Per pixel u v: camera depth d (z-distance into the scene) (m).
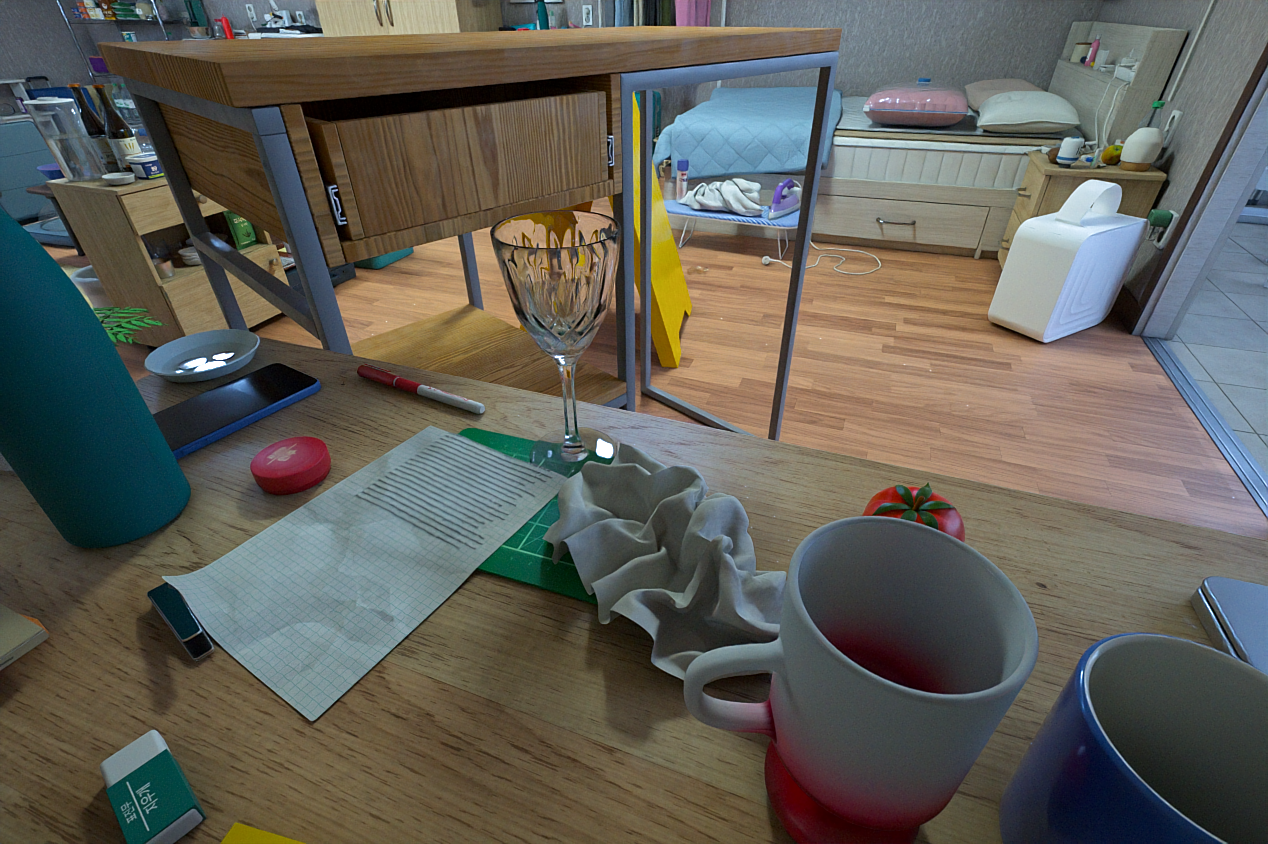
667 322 2.042
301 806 0.269
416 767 0.282
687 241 3.215
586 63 0.764
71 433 0.356
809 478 0.452
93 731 0.299
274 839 0.250
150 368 0.566
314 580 0.374
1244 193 1.943
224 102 0.542
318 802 0.270
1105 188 2.033
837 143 2.924
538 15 4.324
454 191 0.700
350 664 0.325
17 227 0.328
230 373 0.591
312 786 0.276
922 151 2.816
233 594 0.366
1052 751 0.220
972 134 2.825
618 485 0.413
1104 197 2.145
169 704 0.309
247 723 0.301
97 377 0.360
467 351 1.171
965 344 2.206
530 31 1.153
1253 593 0.339
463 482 0.446
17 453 0.353
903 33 3.816
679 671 0.314
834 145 2.930
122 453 0.379
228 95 0.528
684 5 3.717
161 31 5.793
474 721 0.300
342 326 0.671
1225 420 1.791
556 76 0.742
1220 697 0.225
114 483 0.381
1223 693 0.224
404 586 0.369
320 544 0.399
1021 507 0.424
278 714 0.304
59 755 0.289
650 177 1.585
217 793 0.274
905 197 2.915
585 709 0.304
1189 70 2.249
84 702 0.311
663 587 0.362
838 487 0.443
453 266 2.929
